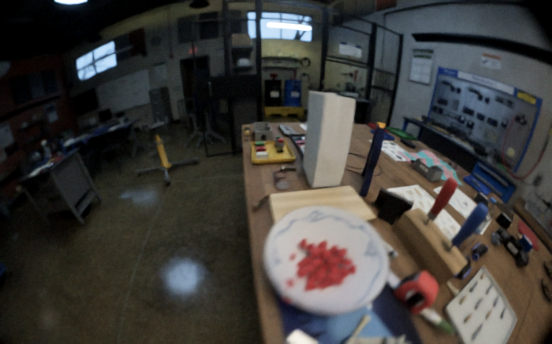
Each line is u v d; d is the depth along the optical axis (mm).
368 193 507
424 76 1787
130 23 2859
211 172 2369
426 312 180
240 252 1327
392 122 2831
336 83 4580
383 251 231
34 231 1060
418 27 1454
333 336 198
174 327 784
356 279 240
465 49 903
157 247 1306
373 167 454
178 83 4564
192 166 2532
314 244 305
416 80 1975
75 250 1077
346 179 574
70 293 706
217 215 1674
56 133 3043
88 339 491
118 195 1911
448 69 1246
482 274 197
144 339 663
